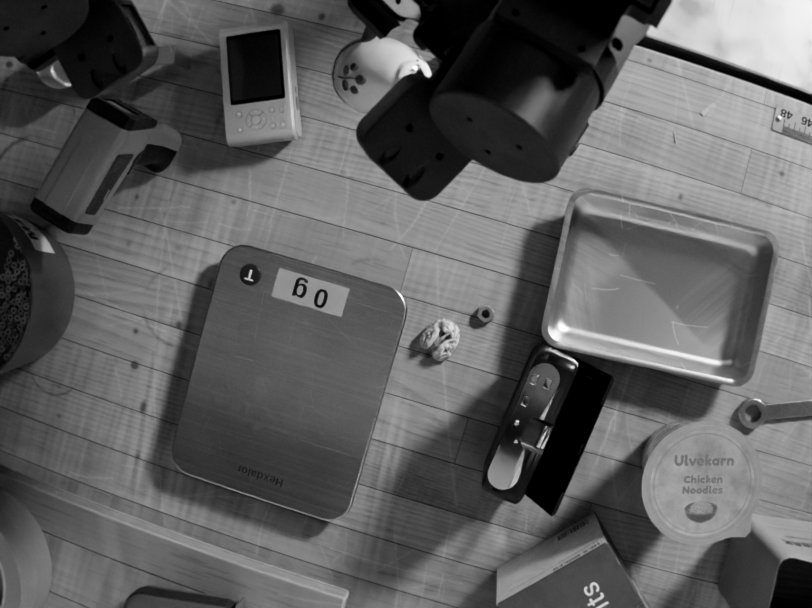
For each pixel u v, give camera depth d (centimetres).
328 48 81.6
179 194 83.1
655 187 79.4
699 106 78.8
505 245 80.7
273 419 81.1
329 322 80.4
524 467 72.5
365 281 80.1
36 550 58.6
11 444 85.3
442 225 81.1
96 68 51.1
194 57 82.7
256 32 79.0
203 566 59.3
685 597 80.1
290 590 58.9
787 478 79.0
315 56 81.7
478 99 38.7
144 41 52.0
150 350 83.8
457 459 81.6
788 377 78.8
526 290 80.7
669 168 79.3
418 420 81.8
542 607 71.3
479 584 81.7
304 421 80.8
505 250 80.7
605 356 77.5
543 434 72.6
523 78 38.6
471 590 81.8
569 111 39.5
